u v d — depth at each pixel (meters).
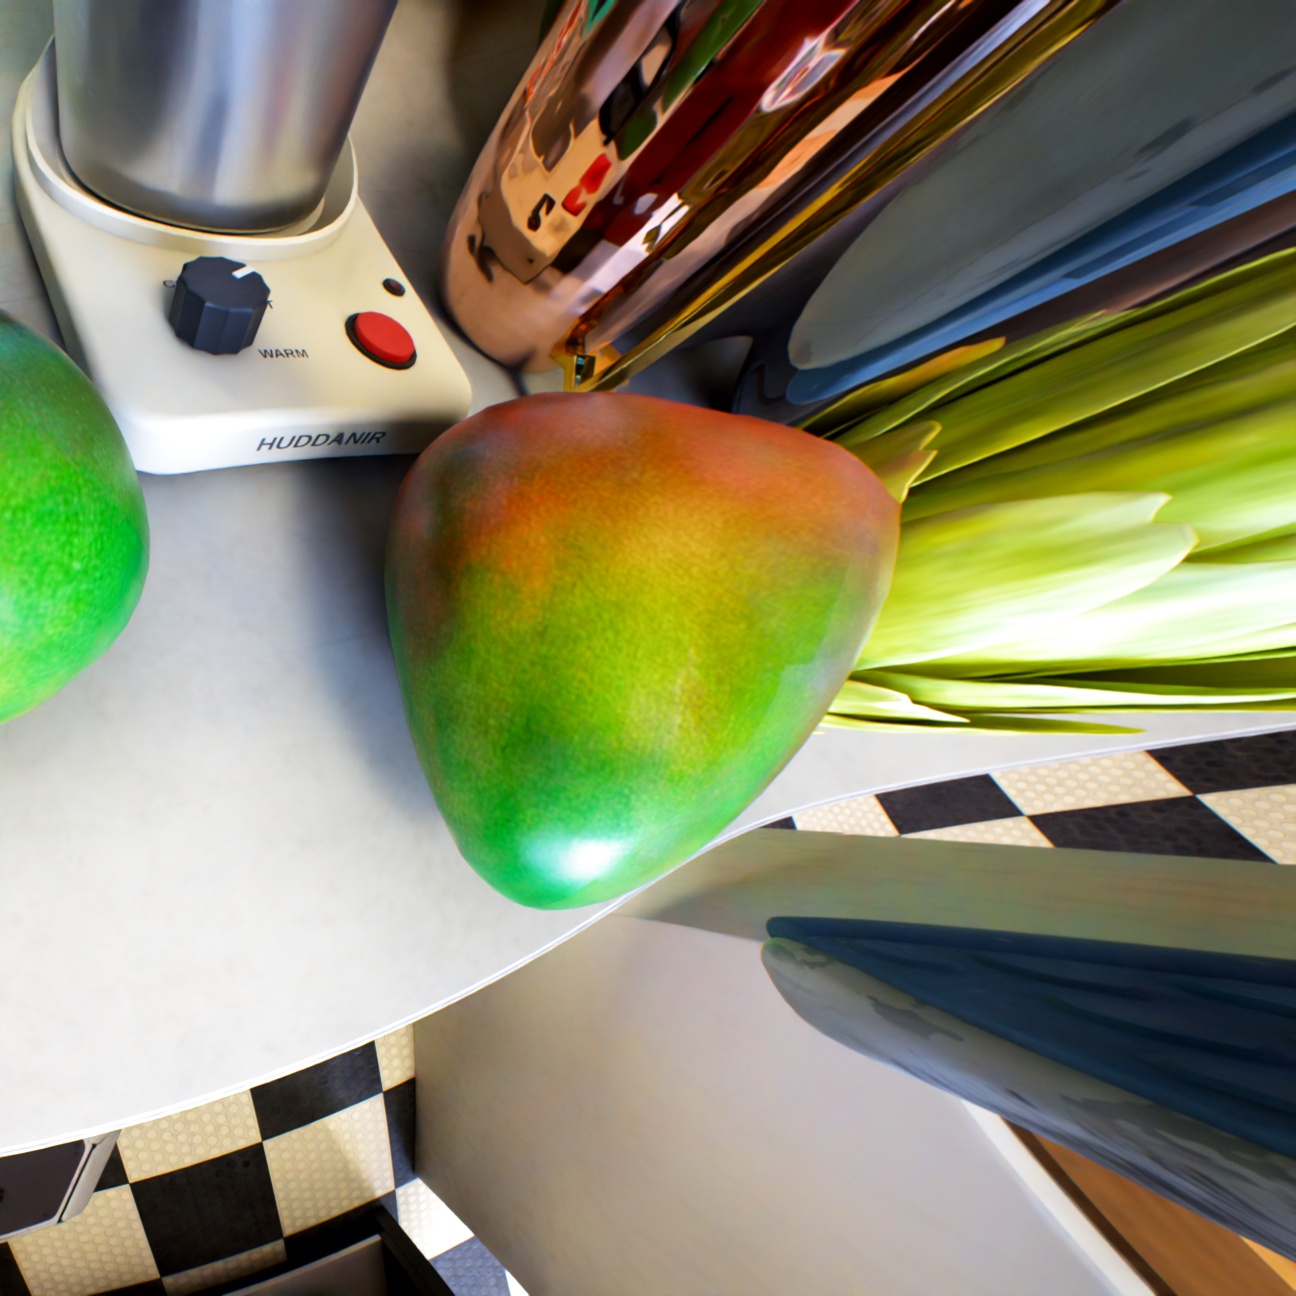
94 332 0.119
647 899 0.547
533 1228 0.652
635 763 0.072
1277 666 0.103
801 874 0.508
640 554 0.066
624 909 0.544
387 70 0.175
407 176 0.171
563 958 0.636
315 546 0.146
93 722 0.135
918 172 0.124
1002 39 0.115
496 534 0.082
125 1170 0.986
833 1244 0.388
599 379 0.128
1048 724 0.105
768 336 0.150
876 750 0.163
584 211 0.110
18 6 0.161
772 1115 0.392
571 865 0.084
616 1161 0.522
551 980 0.659
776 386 0.146
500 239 0.123
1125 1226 0.321
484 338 0.152
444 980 0.137
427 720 0.104
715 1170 0.433
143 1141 0.996
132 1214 0.977
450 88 0.177
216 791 0.137
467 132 0.177
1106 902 0.431
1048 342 0.106
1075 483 0.087
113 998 0.130
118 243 0.123
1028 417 0.090
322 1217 1.006
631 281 0.117
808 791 0.159
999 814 1.285
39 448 0.069
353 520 0.148
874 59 0.097
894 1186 0.356
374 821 0.139
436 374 0.128
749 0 0.094
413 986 0.136
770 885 0.489
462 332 0.159
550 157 0.110
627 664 0.069
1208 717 0.171
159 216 0.121
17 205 0.152
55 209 0.123
